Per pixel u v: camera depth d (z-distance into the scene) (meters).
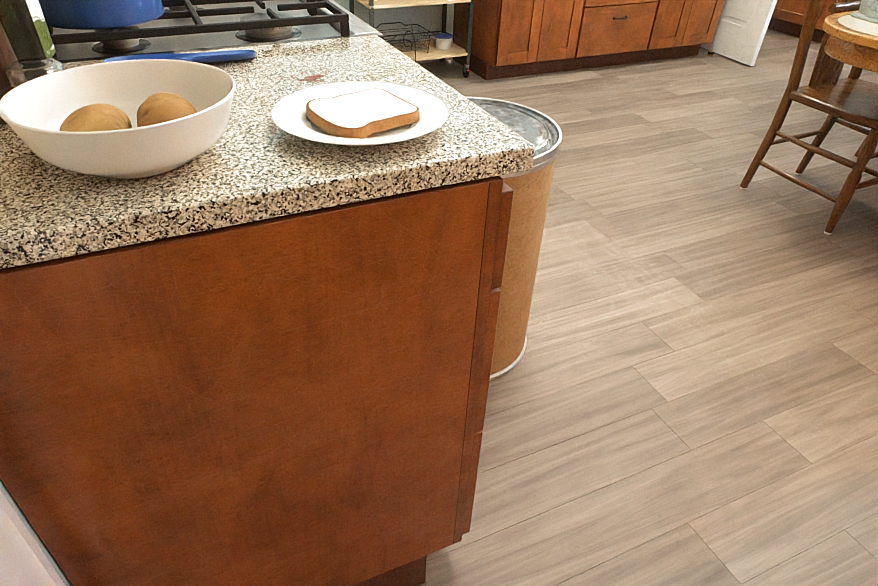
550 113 3.332
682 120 3.303
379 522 1.000
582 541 1.279
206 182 0.592
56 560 0.742
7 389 0.584
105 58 0.922
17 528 0.601
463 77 3.810
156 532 0.789
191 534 0.820
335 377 0.763
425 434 0.913
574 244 2.236
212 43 1.065
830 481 1.418
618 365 1.719
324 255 0.650
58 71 0.637
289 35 1.110
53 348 0.580
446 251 0.720
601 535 1.291
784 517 1.337
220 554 0.872
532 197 1.353
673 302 1.965
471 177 0.673
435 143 0.682
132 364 0.627
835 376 1.704
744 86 3.818
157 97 0.624
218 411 0.714
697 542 1.283
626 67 4.085
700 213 2.454
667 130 3.177
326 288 0.677
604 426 1.536
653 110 3.418
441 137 0.696
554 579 1.211
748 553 1.266
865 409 1.606
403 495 0.984
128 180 0.592
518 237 1.397
